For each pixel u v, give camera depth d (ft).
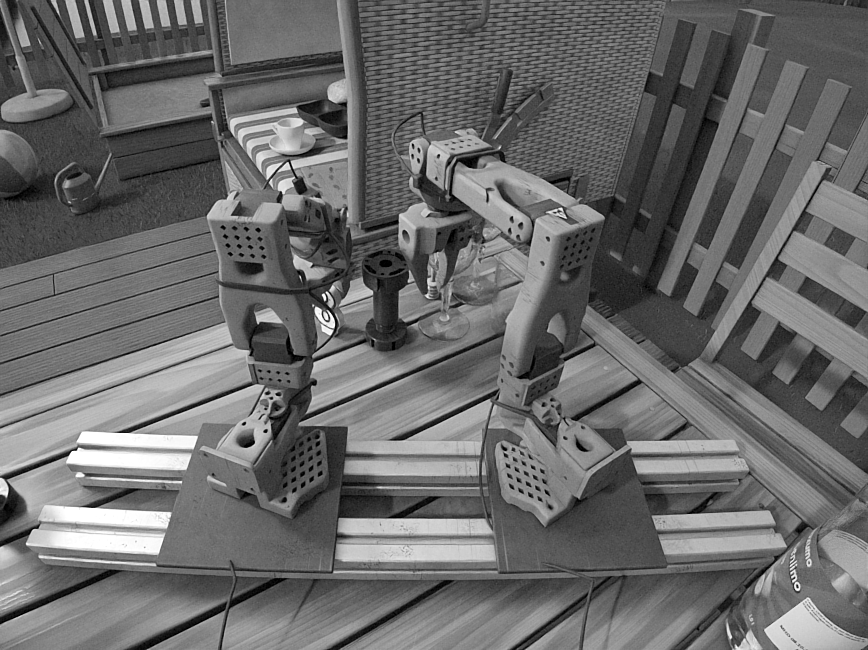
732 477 1.711
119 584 1.446
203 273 6.505
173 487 1.674
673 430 1.977
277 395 1.514
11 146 7.295
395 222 3.702
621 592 1.508
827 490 2.851
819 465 2.992
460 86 3.290
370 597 1.473
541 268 1.235
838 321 2.908
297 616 1.421
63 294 6.084
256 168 5.579
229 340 2.232
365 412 1.979
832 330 2.942
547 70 3.563
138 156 8.215
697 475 1.692
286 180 4.927
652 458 1.744
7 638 1.298
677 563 1.524
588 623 1.439
